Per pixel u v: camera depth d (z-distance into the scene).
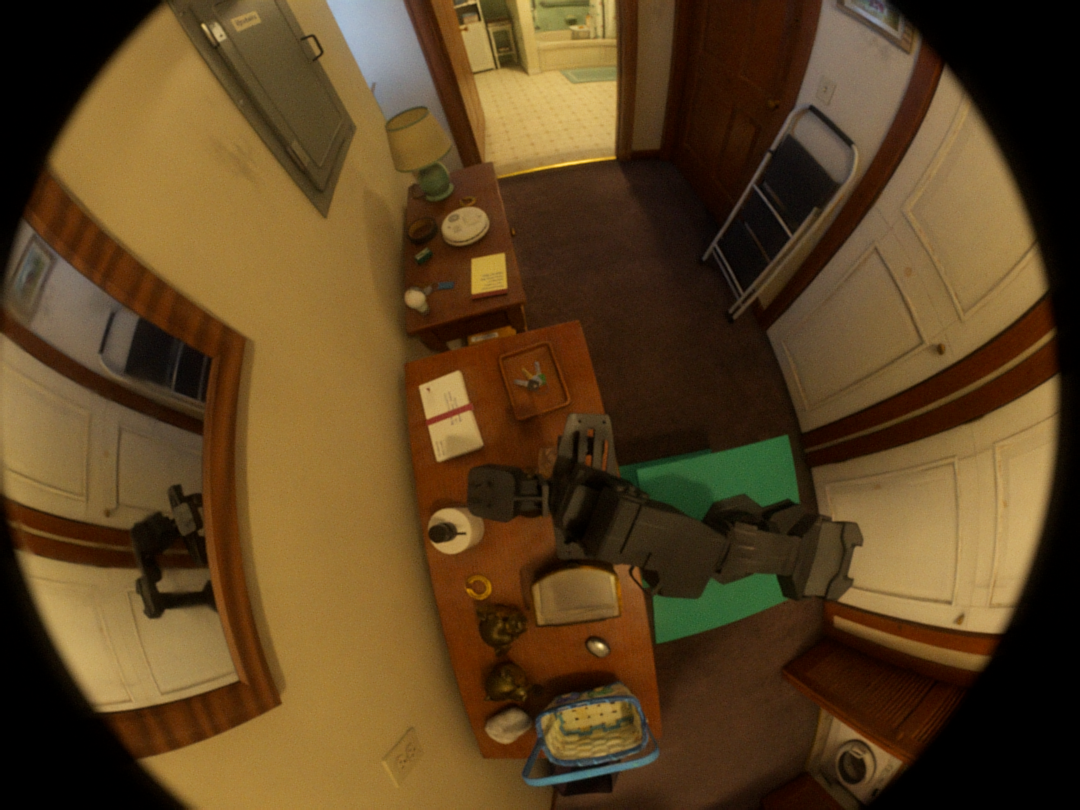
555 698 0.470
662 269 1.635
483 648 0.534
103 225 0.083
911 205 0.371
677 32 0.921
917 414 0.546
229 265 0.277
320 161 0.457
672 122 1.566
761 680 0.945
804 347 1.161
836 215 0.724
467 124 1.624
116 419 0.115
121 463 0.114
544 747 0.361
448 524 0.507
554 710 0.392
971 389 0.294
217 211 0.245
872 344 0.739
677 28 0.894
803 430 1.260
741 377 1.415
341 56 0.499
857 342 0.818
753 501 0.655
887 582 0.604
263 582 0.246
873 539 0.745
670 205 1.765
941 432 0.434
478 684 0.508
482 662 0.524
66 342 0.060
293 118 0.351
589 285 1.659
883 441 0.715
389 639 0.422
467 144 1.659
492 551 0.592
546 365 0.678
